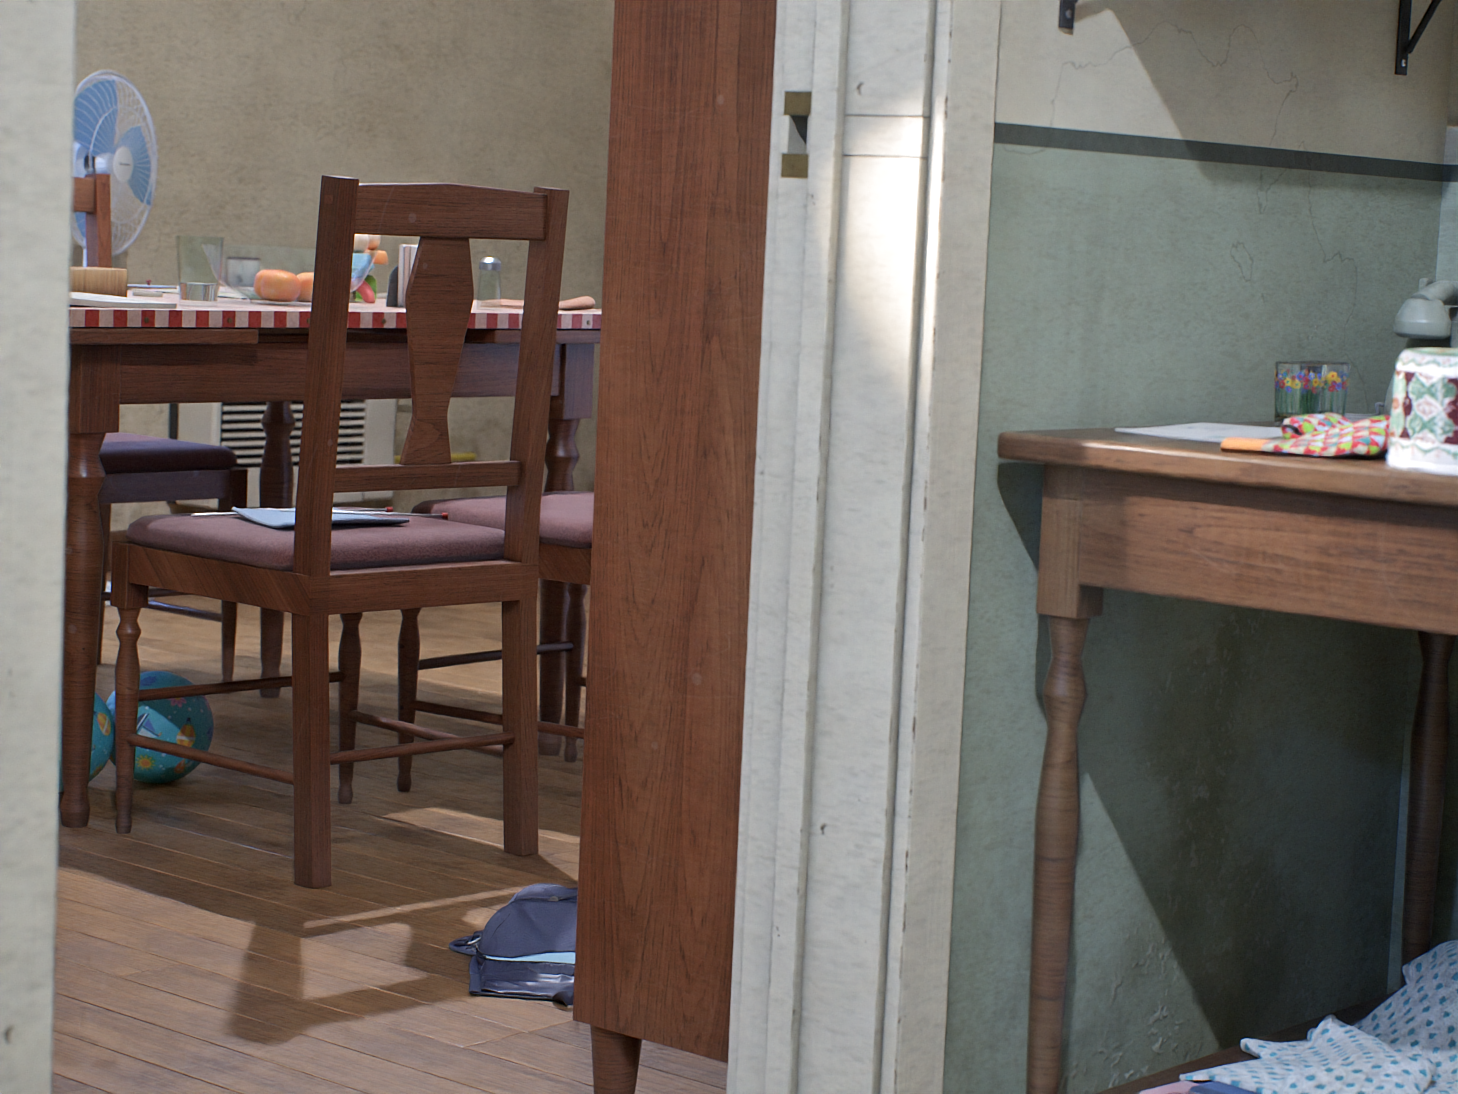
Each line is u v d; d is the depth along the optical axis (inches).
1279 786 118.62
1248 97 111.61
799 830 100.76
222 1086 124.99
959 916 102.74
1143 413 108.35
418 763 199.43
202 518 171.02
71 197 70.69
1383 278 120.86
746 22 110.16
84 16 284.16
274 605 162.45
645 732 115.12
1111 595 107.96
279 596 162.13
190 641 249.30
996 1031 105.17
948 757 100.07
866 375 98.57
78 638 172.77
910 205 97.08
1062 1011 102.37
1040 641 104.80
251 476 296.72
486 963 145.08
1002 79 99.70
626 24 113.95
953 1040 103.21
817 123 98.76
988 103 98.05
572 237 338.09
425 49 318.02
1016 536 103.03
